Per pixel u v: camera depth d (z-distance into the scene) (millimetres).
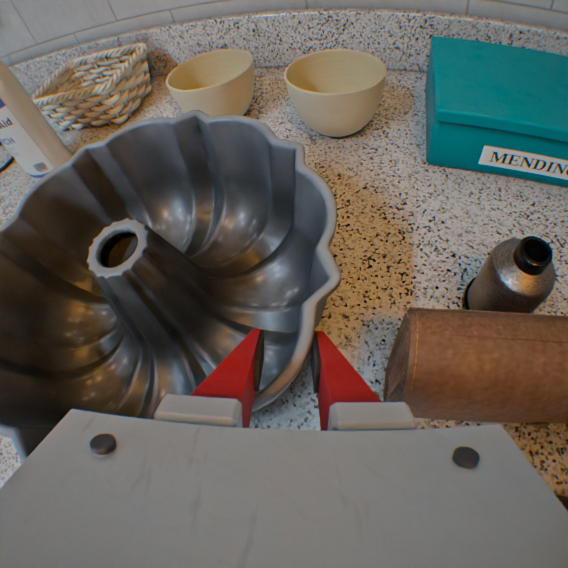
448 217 293
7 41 495
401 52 393
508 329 137
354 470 68
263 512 57
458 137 286
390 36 379
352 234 299
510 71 282
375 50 401
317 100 303
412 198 308
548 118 243
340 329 260
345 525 55
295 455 73
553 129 238
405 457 71
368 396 109
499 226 280
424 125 356
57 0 419
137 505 57
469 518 54
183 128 265
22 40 492
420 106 373
